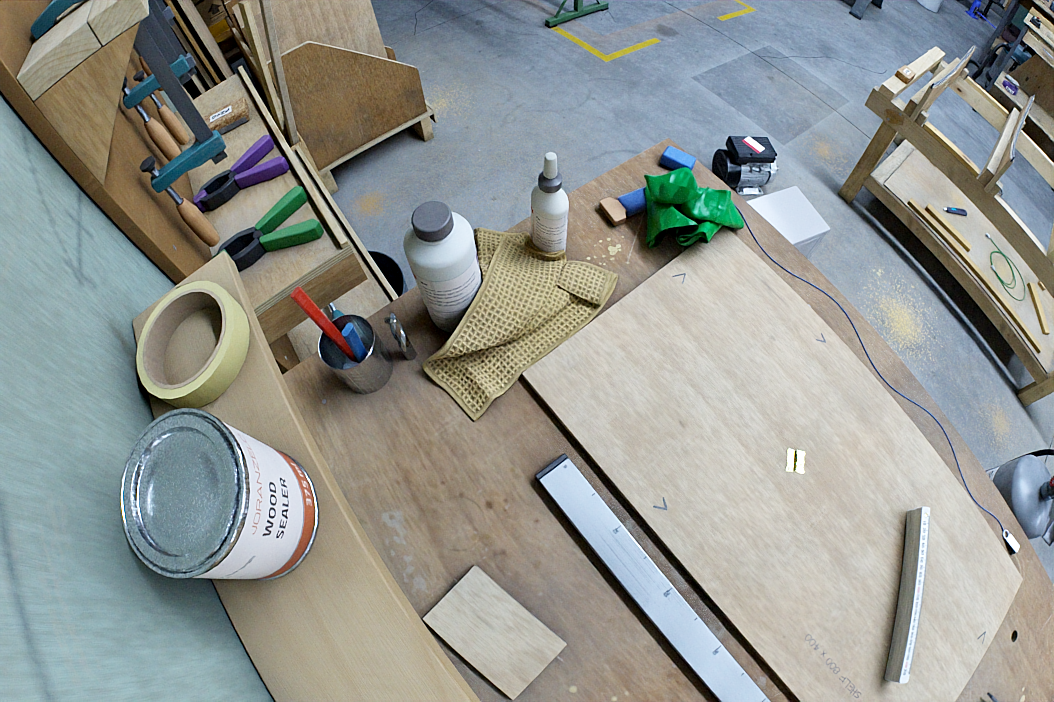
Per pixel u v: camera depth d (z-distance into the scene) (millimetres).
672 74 2142
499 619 480
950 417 1299
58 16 259
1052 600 376
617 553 503
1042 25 1444
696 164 778
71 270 272
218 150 508
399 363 638
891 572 455
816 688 404
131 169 455
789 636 440
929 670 381
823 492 515
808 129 1958
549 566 515
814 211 1460
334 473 574
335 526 264
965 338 1430
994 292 1299
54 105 262
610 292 666
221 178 716
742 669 427
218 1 2234
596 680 451
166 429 204
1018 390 1303
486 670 453
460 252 512
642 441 563
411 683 221
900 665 375
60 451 180
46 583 123
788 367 593
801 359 597
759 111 2011
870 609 438
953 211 1484
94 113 297
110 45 266
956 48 2583
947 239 1414
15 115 237
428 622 480
